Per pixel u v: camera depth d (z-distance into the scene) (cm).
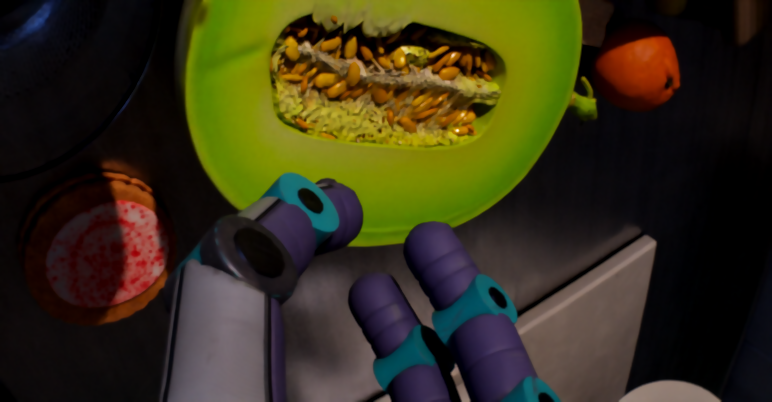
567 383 59.0
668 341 72.6
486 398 13.6
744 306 68.9
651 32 39.1
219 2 20.6
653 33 39.1
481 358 14.1
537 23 28.2
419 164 28.5
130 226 29.3
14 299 29.0
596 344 58.4
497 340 14.2
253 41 22.0
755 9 43.7
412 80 26.4
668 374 78.3
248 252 11.3
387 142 27.2
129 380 35.0
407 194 29.0
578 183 47.9
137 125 28.8
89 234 28.3
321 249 14.9
